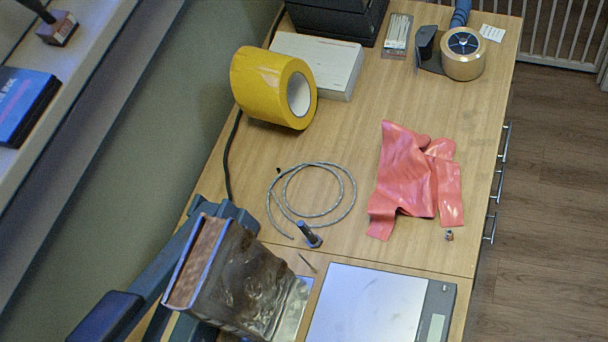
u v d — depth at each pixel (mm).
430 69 859
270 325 651
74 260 574
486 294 1658
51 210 520
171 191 720
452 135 809
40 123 466
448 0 2210
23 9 497
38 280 532
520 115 1967
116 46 567
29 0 459
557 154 1899
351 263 711
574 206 1809
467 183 773
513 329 1613
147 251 692
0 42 481
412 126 813
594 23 1790
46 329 552
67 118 521
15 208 481
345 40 870
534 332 1612
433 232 737
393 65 864
